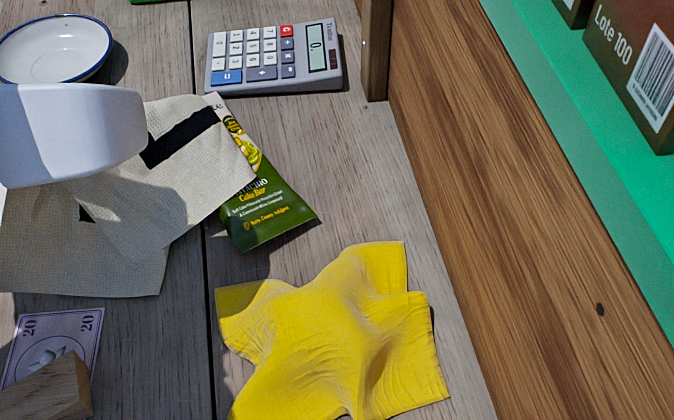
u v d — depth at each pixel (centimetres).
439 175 49.3
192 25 72.6
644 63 24.2
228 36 69.0
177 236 51.8
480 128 38.5
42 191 47.8
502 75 33.8
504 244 37.4
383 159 59.6
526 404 37.9
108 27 72.3
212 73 64.8
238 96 65.0
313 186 57.4
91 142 34.3
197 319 49.0
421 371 46.2
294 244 53.4
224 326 48.2
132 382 45.8
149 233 51.4
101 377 46.1
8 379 45.8
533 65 29.5
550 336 32.8
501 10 32.2
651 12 23.3
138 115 38.8
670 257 21.5
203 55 69.1
